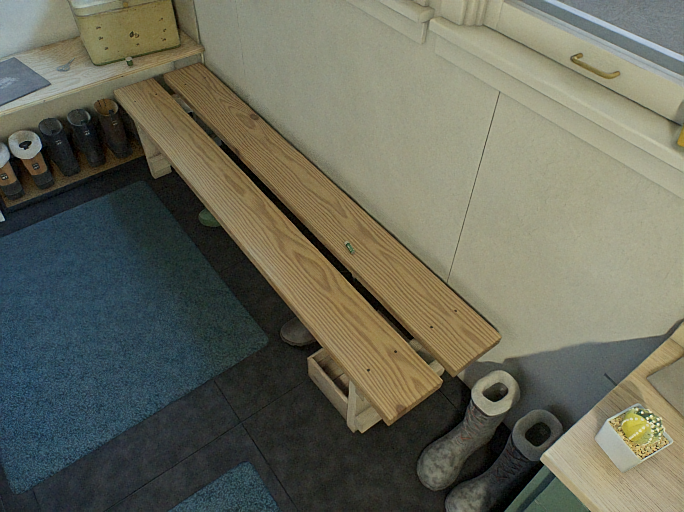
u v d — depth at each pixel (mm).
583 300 1222
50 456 1654
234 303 2052
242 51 2105
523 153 1171
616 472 875
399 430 1732
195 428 1726
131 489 1598
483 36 1109
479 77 1158
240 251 2238
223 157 1972
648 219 997
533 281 1330
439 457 1600
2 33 2269
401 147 1529
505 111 1160
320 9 1550
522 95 1087
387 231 1810
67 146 2410
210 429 1725
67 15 2378
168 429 1723
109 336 1945
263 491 1594
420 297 1556
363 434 1722
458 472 1623
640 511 836
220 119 2131
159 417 1749
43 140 2660
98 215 2358
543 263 1273
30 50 2363
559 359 1383
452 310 1527
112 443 1690
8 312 2008
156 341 1934
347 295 1557
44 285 2096
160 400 1782
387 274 1612
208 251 2235
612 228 1071
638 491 856
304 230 2325
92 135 2436
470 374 1787
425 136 1420
